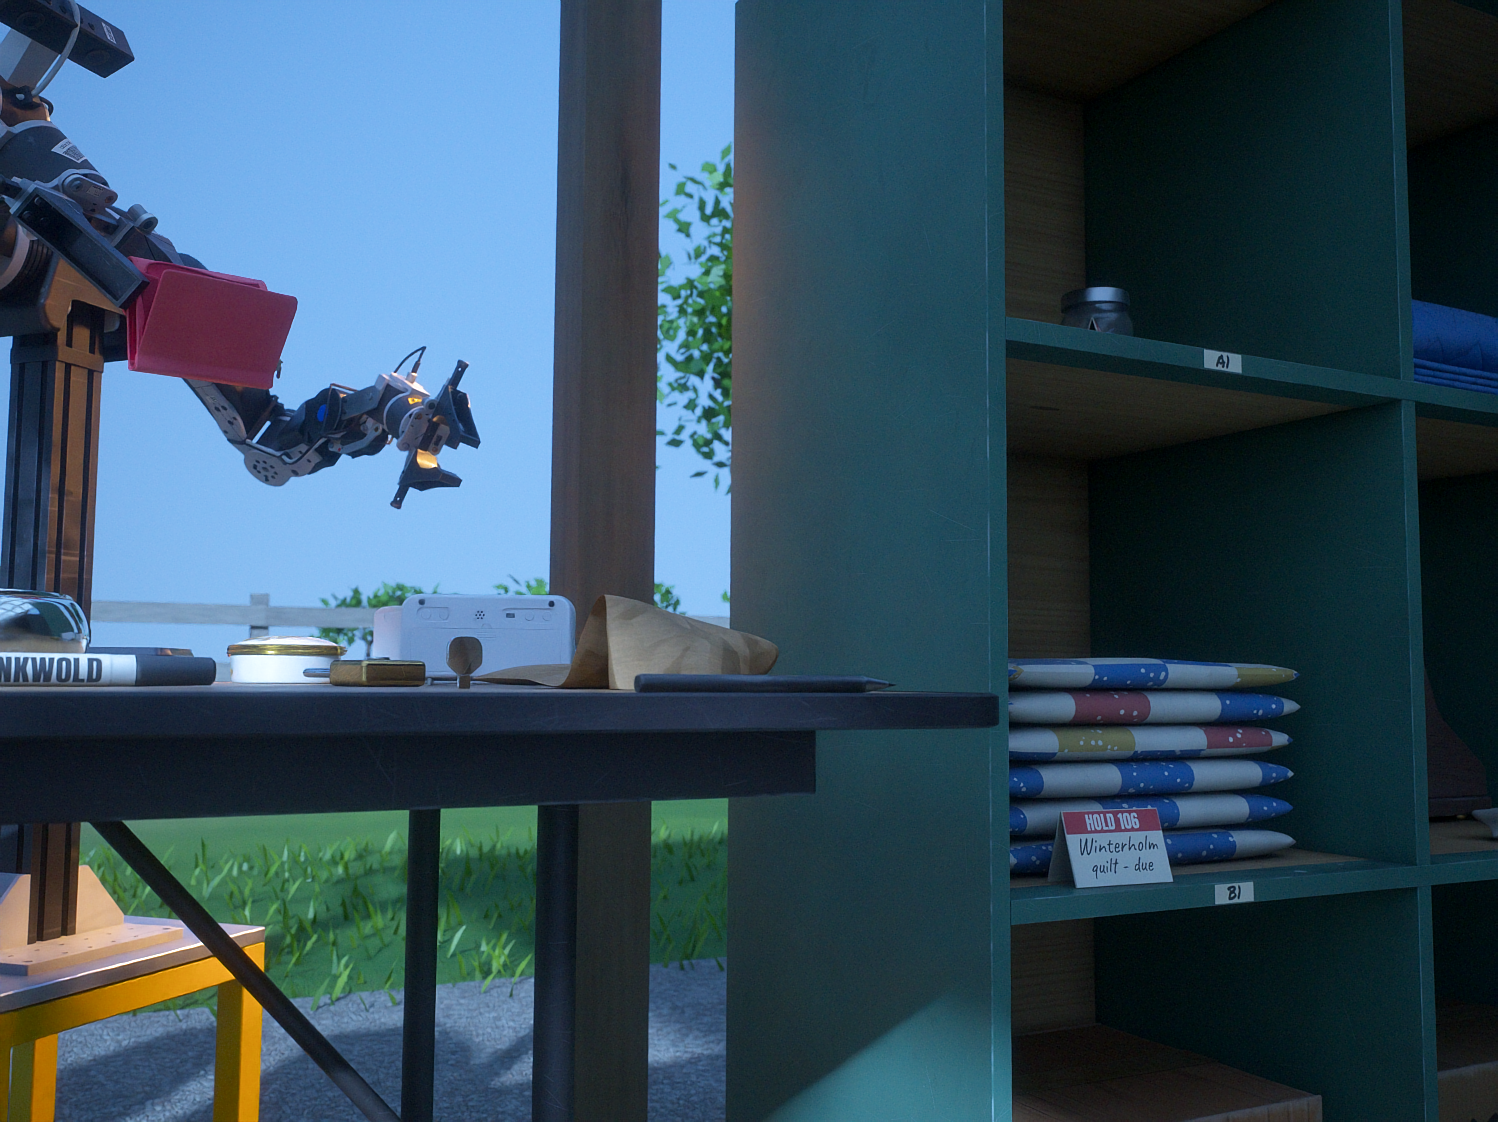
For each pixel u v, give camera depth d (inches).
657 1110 92.84
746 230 57.54
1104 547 65.31
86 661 27.44
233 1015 57.33
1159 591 61.96
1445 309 59.78
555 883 30.85
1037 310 65.86
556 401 59.79
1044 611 64.77
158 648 39.03
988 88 43.07
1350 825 52.44
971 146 43.53
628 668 29.30
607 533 57.25
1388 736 51.14
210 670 28.72
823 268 51.60
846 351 49.83
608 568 57.16
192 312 36.09
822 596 50.58
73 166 36.94
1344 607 53.12
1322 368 49.30
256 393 64.85
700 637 29.97
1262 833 51.13
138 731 19.34
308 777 22.78
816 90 52.70
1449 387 57.14
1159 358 45.64
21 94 37.71
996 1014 40.73
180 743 21.91
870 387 48.26
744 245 57.65
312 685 35.97
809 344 52.30
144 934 54.72
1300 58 56.21
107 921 56.18
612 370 57.88
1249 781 50.89
